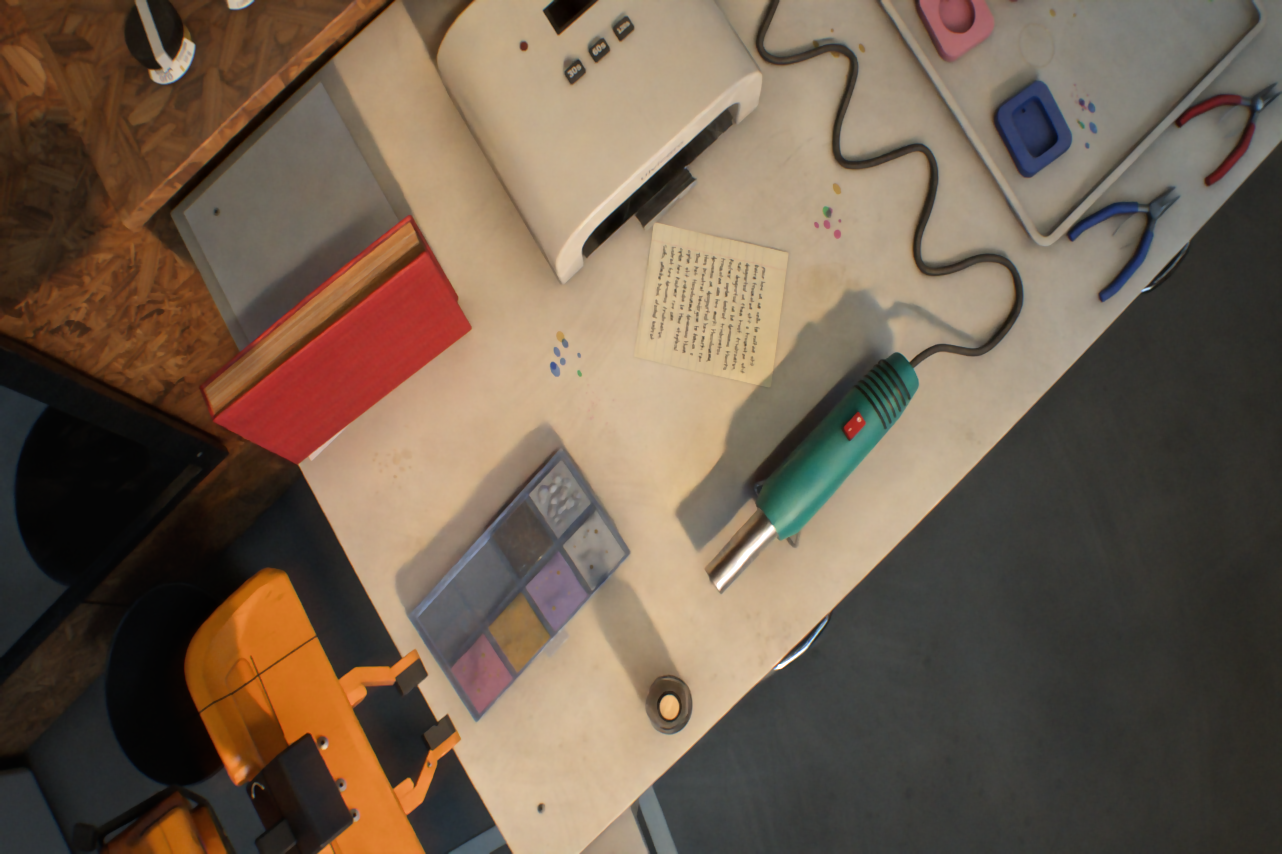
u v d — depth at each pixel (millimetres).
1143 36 1074
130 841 557
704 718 1010
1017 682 1895
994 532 1923
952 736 1886
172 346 1277
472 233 1061
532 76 972
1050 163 1060
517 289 1054
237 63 662
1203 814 1865
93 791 1888
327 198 1065
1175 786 1871
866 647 1905
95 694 1907
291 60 662
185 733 1827
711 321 1048
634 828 1172
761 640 1017
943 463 1033
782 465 990
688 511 1031
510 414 1042
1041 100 1054
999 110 1053
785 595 1021
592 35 976
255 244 1061
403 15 1086
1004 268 1052
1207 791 1869
